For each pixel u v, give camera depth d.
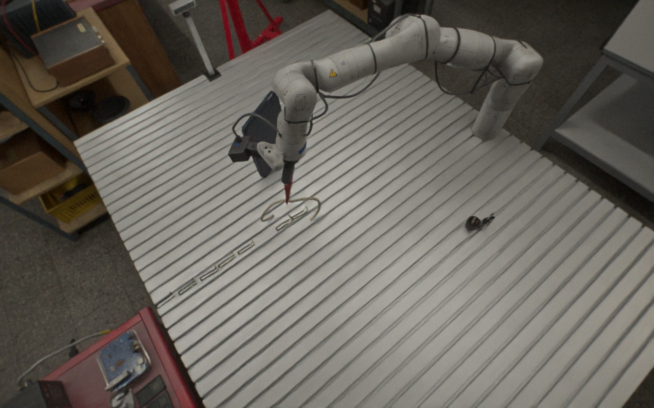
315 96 0.671
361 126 1.271
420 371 0.846
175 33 3.076
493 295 0.926
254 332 0.916
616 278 0.929
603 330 0.867
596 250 0.983
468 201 1.089
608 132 1.941
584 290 0.927
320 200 1.110
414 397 0.818
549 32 2.767
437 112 1.271
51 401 0.849
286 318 0.929
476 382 0.826
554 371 0.828
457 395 0.825
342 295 0.951
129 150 1.270
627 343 0.848
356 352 0.876
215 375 0.869
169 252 1.061
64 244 2.059
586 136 1.937
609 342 0.852
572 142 1.938
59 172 1.755
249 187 1.163
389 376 0.855
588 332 0.866
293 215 1.089
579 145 1.915
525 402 0.800
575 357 0.851
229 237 1.063
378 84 1.379
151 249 1.063
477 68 0.876
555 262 0.961
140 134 1.307
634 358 0.837
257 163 1.078
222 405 0.845
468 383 0.837
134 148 1.273
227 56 2.865
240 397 0.841
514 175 1.113
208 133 1.288
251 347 0.898
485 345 0.866
